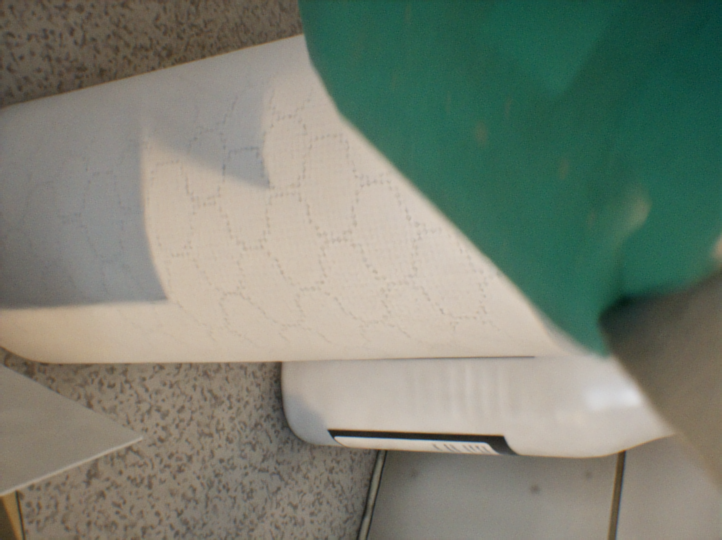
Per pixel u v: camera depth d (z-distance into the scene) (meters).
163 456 0.454
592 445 0.439
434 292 0.261
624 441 0.438
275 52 0.302
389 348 0.294
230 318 0.306
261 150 0.280
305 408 0.514
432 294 0.262
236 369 0.500
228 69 0.309
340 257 0.270
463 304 0.260
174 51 0.478
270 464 0.518
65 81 0.421
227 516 0.487
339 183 0.264
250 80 0.295
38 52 0.410
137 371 0.444
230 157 0.286
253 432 0.508
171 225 0.299
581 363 0.433
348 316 0.283
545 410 0.439
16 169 0.344
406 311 0.271
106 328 0.341
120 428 0.217
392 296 0.269
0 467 0.193
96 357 0.370
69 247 0.326
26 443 0.204
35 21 0.410
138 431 0.442
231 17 0.516
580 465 0.535
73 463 0.199
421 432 0.480
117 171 0.313
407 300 0.268
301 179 0.271
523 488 0.545
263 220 0.280
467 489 0.563
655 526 0.497
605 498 0.518
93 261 0.322
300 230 0.273
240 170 0.283
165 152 0.302
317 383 0.509
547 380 0.438
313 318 0.290
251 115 0.286
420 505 0.574
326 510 0.556
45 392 0.228
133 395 0.441
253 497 0.505
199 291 0.304
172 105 0.311
